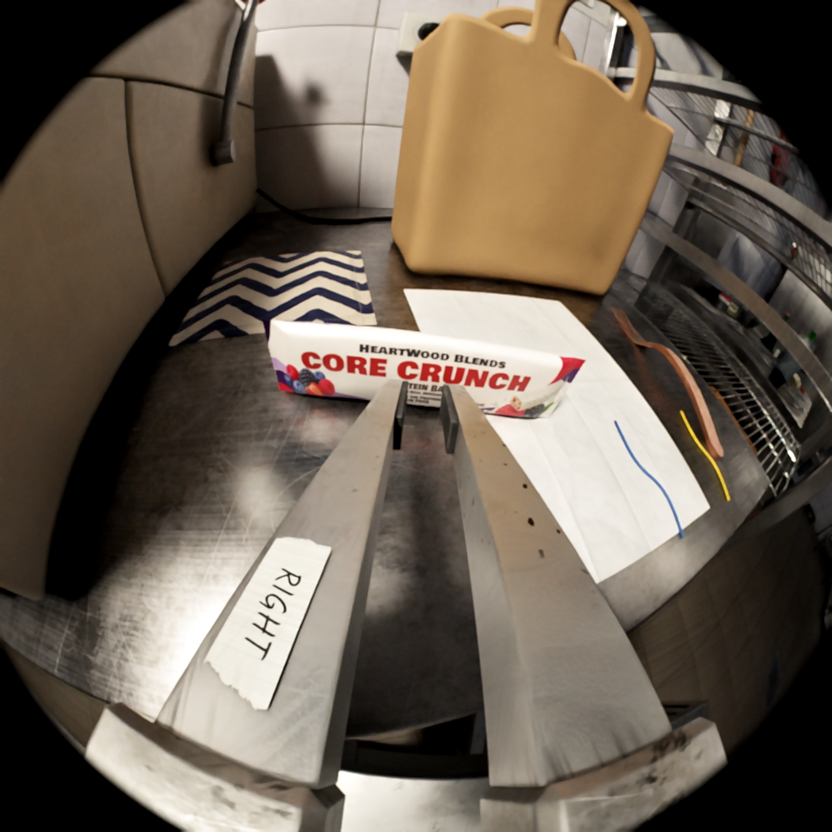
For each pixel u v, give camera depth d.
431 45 0.113
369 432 0.062
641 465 0.140
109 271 0.098
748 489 0.139
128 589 0.070
